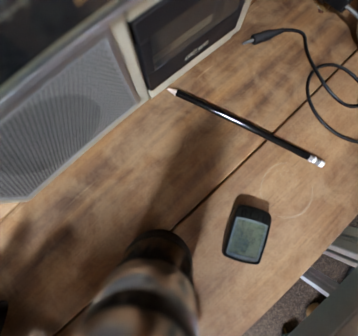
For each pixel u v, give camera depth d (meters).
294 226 0.200
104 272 0.195
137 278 0.091
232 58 0.219
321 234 0.200
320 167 0.207
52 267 0.196
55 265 0.196
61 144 0.155
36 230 0.199
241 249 0.186
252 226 0.188
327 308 0.198
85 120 0.152
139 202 0.203
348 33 0.224
